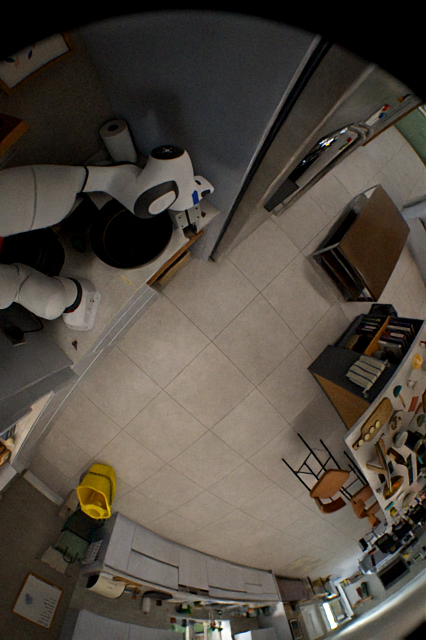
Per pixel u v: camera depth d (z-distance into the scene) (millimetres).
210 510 2253
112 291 812
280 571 2964
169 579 1722
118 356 1800
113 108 377
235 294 1688
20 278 423
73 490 2165
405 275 1576
